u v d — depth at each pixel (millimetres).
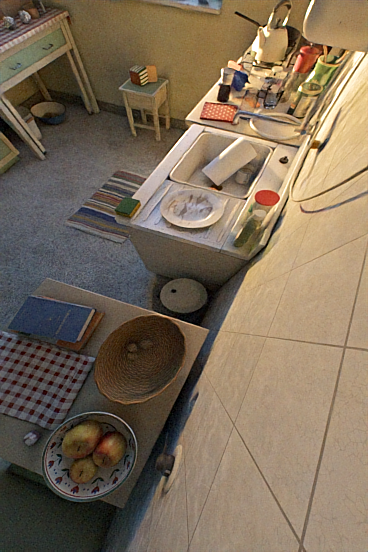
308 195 485
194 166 1083
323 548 108
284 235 504
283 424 182
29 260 1604
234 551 161
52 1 1567
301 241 373
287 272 359
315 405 160
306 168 674
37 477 783
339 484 117
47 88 2282
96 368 506
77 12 1583
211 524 204
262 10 1296
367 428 118
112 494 474
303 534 121
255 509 163
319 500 122
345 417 133
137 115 2250
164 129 2236
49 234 1697
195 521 233
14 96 2095
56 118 2121
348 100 605
